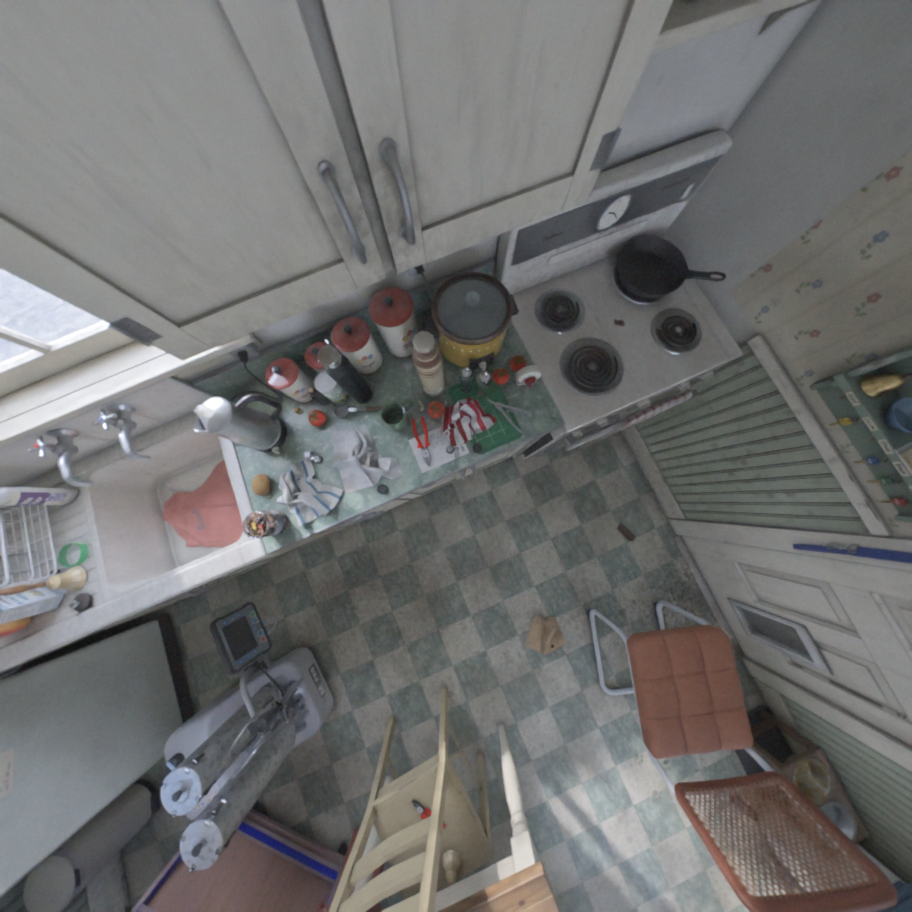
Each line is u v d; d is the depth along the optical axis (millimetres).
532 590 1685
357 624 1673
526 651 1629
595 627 1614
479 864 1090
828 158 657
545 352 965
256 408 947
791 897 757
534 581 1693
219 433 719
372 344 844
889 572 854
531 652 1628
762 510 1156
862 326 714
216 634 1247
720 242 929
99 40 181
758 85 704
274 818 1512
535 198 424
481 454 906
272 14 195
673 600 1657
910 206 583
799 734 1409
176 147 238
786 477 1021
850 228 669
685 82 628
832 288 736
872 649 976
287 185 295
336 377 728
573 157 393
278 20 198
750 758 1506
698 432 1299
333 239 367
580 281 1008
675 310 978
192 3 182
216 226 302
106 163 230
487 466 1666
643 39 292
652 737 1134
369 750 1559
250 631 1354
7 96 185
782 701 1433
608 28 278
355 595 1700
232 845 1361
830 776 1257
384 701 1600
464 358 871
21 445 770
